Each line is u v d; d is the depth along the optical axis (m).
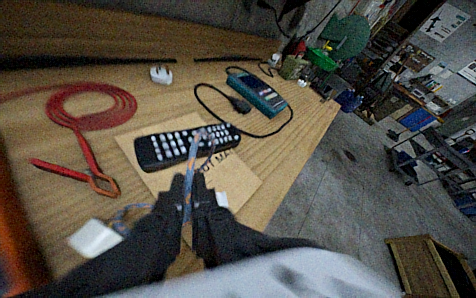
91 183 0.179
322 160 1.996
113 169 0.211
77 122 0.222
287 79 0.765
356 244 1.345
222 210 0.068
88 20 0.303
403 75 5.657
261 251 0.052
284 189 0.311
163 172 0.233
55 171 0.173
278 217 1.217
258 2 0.555
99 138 0.230
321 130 0.560
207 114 0.366
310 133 0.511
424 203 2.405
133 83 0.334
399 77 5.604
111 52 0.373
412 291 1.148
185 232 0.195
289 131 0.465
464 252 1.969
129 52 0.402
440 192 3.025
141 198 0.203
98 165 0.207
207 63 0.543
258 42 0.781
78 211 0.169
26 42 0.262
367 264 1.255
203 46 0.559
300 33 1.096
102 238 0.131
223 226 0.055
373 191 2.013
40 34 0.268
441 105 5.318
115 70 0.338
